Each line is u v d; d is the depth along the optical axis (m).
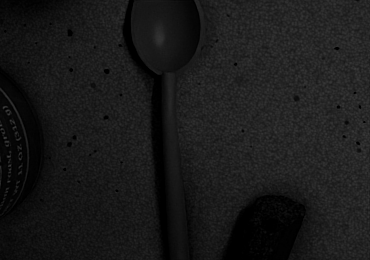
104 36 0.520
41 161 0.540
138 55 0.504
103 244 0.545
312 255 0.515
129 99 0.524
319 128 0.500
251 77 0.504
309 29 0.491
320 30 0.490
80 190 0.542
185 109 0.517
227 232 0.525
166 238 0.535
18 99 0.526
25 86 0.538
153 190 0.531
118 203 0.538
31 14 0.528
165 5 0.504
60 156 0.541
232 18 0.500
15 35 0.533
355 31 0.486
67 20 0.524
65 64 0.529
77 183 0.542
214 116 0.514
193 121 0.517
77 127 0.535
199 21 0.492
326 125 0.499
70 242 0.550
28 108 0.531
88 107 0.531
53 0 0.523
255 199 0.517
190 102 0.515
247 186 0.517
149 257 0.540
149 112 0.522
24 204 0.553
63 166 0.542
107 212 0.541
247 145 0.512
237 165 0.516
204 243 0.530
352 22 0.485
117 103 0.526
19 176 0.515
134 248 0.541
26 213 0.554
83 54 0.525
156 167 0.528
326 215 0.509
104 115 0.529
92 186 0.540
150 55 0.505
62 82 0.532
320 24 0.489
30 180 0.533
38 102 0.538
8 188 0.506
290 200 0.503
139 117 0.524
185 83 0.514
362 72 0.489
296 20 0.492
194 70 0.511
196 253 0.532
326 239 0.511
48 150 0.542
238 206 0.520
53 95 0.535
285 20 0.494
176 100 0.502
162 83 0.501
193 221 0.529
